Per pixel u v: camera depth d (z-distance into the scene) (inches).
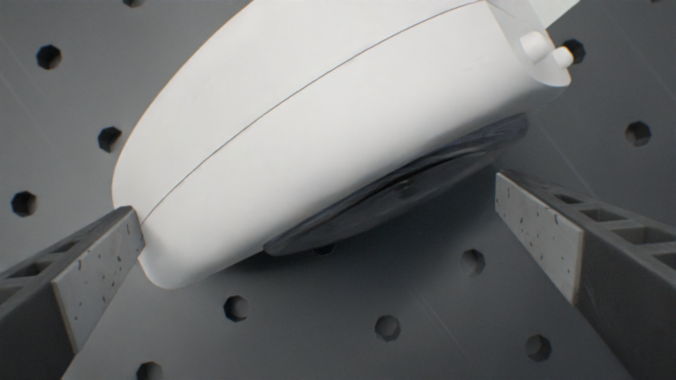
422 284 9.31
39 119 9.44
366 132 3.44
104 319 9.26
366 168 3.60
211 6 9.56
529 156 9.44
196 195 4.25
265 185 3.78
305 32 3.48
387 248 9.34
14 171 9.39
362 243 9.35
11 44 9.51
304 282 9.31
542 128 9.47
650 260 3.01
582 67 9.53
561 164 9.44
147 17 9.55
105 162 9.40
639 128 9.74
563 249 3.89
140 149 4.62
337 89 3.45
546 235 4.17
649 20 9.58
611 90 9.51
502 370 9.24
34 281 3.55
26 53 9.50
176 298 9.28
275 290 9.30
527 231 4.58
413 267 9.33
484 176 9.42
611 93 9.51
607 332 3.43
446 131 3.57
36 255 4.06
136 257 5.09
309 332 9.26
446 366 9.24
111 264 4.51
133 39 9.53
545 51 4.16
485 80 3.49
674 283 2.73
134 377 9.21
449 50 3.42
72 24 9.54
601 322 3.50
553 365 9.25
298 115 3.56
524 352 9.26
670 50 9.56
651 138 9.47
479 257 9.64
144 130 4.50
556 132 9.47
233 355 9.23
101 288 4.28
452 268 9.33
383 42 3.40
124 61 9.50
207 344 9.24
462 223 9.37
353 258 9.33
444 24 3.45
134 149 4.71
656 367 2.93
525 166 9.43
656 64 9.54
